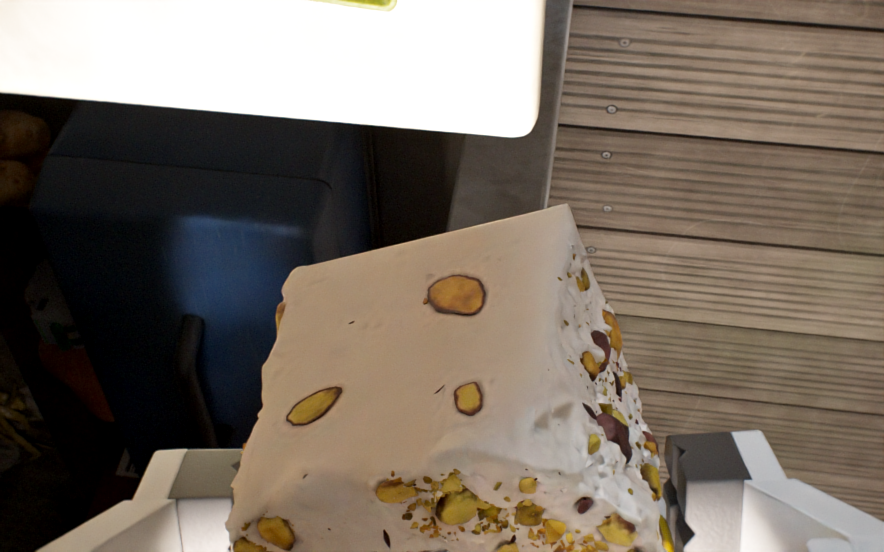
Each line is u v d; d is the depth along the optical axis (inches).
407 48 18.53
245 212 30.02
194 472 6.96
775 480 6.64
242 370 34.64
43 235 31.13
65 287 32.76
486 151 25.82
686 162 47.87
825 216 49.04
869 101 44.21
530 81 18.83
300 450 6.51
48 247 31.50
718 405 60.15
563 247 7.11
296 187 30.45
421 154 35.22
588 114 46.68
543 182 25.19
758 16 42.06
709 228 50.56
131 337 34.16
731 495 6.71
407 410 6.43
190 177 30.74
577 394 6.31
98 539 6.25
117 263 31.59
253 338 33.32
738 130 46.20
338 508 6.20
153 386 36.00
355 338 7.16
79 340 40.51
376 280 7.58
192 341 32.55
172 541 6.70
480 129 19.64
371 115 19.73
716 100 45.22
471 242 7.51
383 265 7.69
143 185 30.62
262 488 6.38
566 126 47.59
